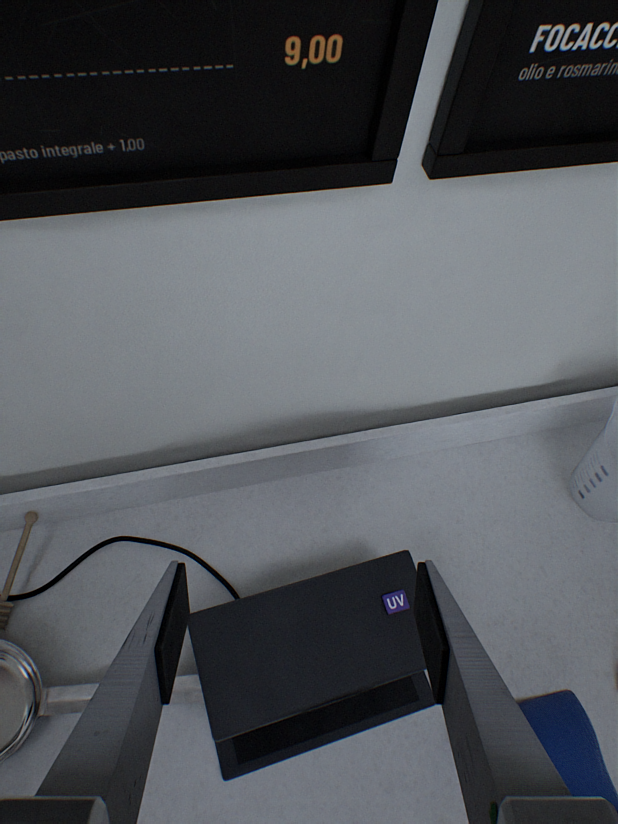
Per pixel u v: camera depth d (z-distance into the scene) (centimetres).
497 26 31.5
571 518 68.4
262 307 48.0
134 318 45.6
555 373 69.5
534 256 50.8
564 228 48.7
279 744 53.4
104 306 43.8
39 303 42.1
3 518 60.0
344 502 67.2
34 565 61.0
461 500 68.5
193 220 39.3
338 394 61.9
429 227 45.0
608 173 44.7
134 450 61.6
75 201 34.1
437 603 15.7
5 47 27.8
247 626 50.1
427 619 16.0
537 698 57.4
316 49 31.2
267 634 50.0
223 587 61.3
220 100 32.3
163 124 32.7
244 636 49.7
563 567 65.2
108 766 11.4
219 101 32.3
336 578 52.5
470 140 38.4
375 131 35.3
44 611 58.7
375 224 43.5
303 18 29.8
